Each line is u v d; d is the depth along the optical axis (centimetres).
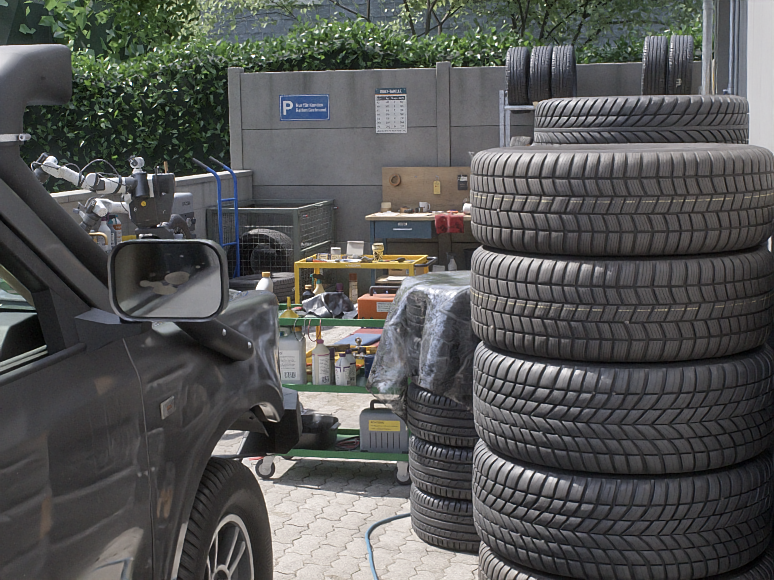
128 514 261.1
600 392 239.8
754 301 246.2
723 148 243.6
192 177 1104.3
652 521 241.0
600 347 240.1
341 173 1221.5
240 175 1205.7
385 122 1204.9
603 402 239.1
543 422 245.3
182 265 247.9
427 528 517.7
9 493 212.0
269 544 366.5
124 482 258.9
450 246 1205.6
